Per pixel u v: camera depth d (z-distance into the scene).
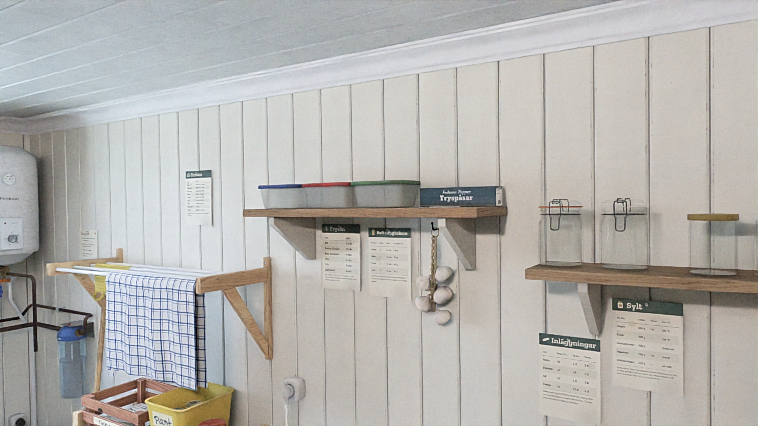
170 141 2.146
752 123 1.127
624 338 1.261
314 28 1.357
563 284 1.342
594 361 1.299
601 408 1.300
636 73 1.242
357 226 1.662
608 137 1.277
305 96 1.770
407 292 1.570
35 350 2.335
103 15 1.242
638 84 1.240
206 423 1.735
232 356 1.984
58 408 2.658
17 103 2.277
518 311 1.404
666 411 1.225
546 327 1.370
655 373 1.227
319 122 1.742
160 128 2.177
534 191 1.375
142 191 2.256
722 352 1.165
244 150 1.926
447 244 1.508
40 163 2.699
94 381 2.478
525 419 1.401
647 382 1.236
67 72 1.765
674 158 1.205
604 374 1.294
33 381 2.692
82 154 2.487
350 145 1.680
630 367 1.255
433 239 1.482
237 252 1.957
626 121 1.256
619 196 1.267
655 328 1.226
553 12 1.266
